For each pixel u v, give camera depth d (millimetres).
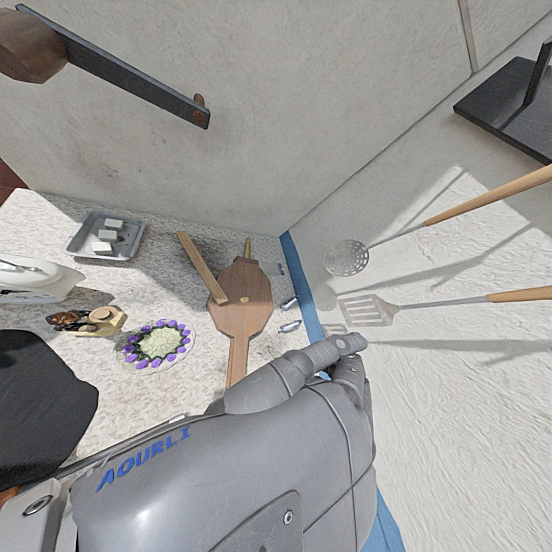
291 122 264
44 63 115
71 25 159
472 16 186
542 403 179
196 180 345
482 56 219
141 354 275
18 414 195
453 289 242
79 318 188
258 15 167
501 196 170
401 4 172
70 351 241
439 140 268
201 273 364
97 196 351
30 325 234
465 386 225
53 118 222
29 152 256
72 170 291
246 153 304
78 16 155
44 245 284
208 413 64
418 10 177
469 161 238
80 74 188
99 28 162
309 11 169
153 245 380
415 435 265
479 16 186
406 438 275
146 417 246
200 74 201
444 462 237
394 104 259
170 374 284
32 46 109
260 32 177
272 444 52
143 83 164
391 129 297
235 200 418
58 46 127
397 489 280
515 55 211
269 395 67
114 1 150
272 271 532
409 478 268
